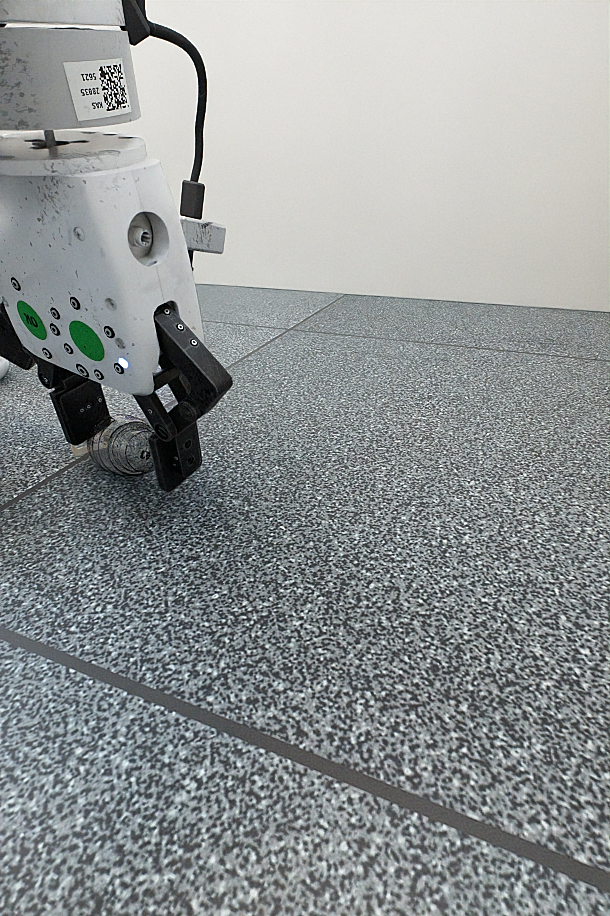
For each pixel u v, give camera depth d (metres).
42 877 0.136
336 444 0.353
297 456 0.339
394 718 0.174
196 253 0.874
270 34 0.680
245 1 0.673
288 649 0.200
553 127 0.612
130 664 0.195
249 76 0.714
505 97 0.616
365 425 0.380
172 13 0.714
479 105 0.629
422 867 0.137
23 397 0.437
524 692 0.182
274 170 0.760
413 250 0.738
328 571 0.239
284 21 0.667
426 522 0.272
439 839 0.142
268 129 0.737
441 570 0.239
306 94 0.697
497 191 0.664
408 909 0.129
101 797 0.153
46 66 0.164
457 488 0.302
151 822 0.147
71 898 0.132
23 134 0.222
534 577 0.234
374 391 0.439
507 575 0.236
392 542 0.258
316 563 0.245
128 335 0.217
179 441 0.268
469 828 0.145
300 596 0.225
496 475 0.314
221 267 0.869
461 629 0.208
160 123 0.793
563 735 0.168
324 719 0.174
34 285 0.225
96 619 0.215
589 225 0.643
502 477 0.312
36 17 0.156
